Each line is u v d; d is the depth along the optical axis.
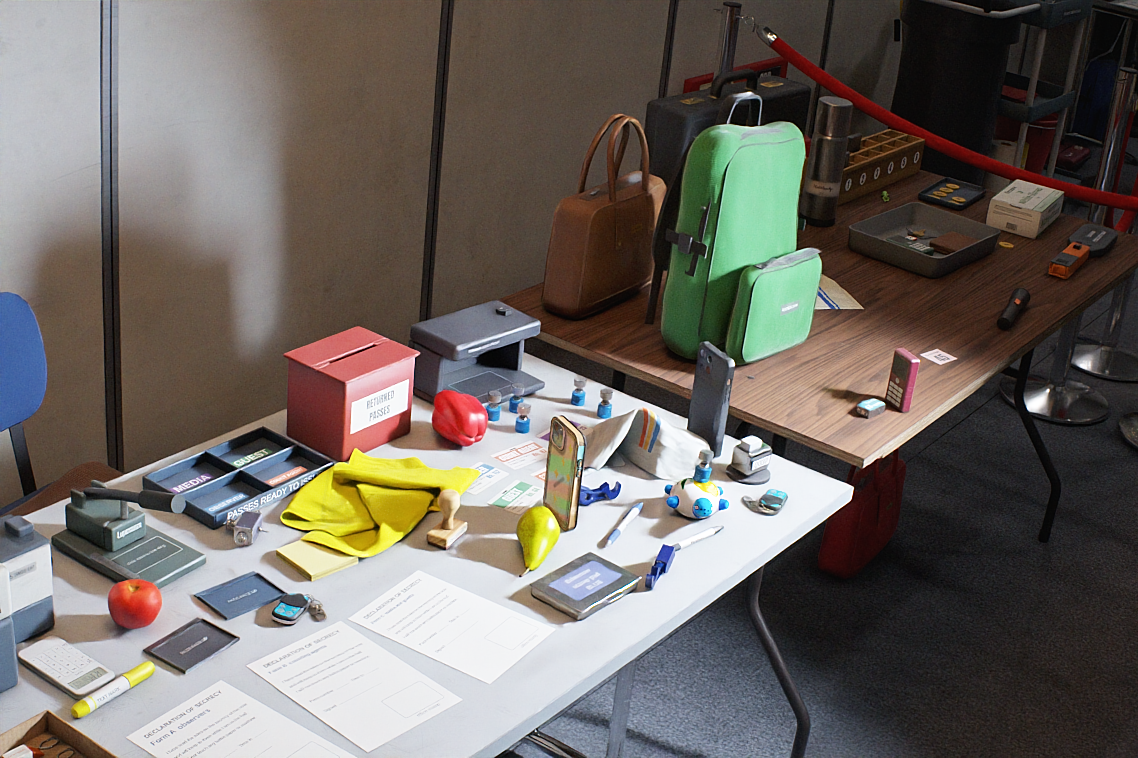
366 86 3.660
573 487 2.131
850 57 5.647
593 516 2.217
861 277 3.087
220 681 1.783
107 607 1.892
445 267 4.141
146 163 3.201
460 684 1.829
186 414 3.543
